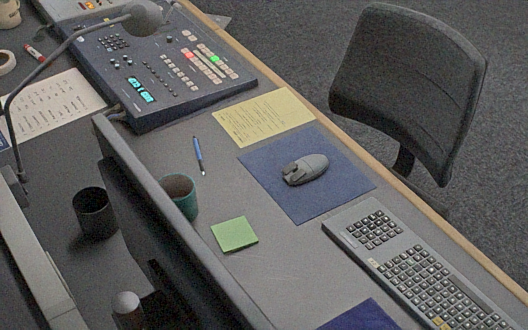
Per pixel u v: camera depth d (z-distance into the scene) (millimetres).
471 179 2404
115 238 1361
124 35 1797
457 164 2460
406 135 1690
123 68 1678
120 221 981
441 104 1562
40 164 1521
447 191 2367
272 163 1497
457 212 2296
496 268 1278
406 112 1663
